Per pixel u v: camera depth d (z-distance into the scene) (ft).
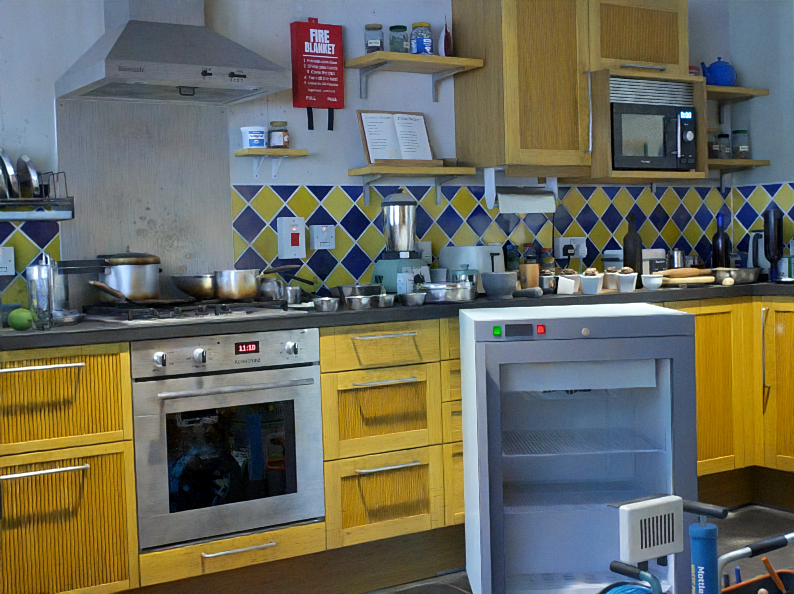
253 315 11.071
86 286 11.997
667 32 15.229
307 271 13.465
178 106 12.519
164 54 10.951
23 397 9.749
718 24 17.325
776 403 14.661
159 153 12.410
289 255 13.158
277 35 13.208
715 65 16.605
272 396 11.046
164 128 12.435
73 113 11.881
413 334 11.791
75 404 10.001
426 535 12.304
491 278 12.813
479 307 12.366
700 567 8.631
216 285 11.494
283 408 11.119
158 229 12.423
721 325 14.591
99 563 10.141
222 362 10.747
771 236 15.227
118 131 12.151
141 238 12.319
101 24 12.060
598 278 13.478
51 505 9.894
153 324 10.355
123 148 12.186
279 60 13.229
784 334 14.507
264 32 13.115
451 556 12.525
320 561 11.583
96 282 10.254
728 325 14.669
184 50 11.178
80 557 10.044
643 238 16.509
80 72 11.043
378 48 13.436
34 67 11.685
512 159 13.789
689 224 17.033
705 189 17.208
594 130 14.436
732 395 14.736
